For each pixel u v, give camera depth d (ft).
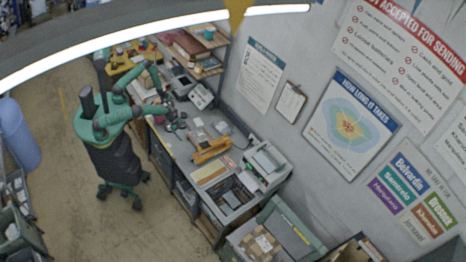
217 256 8.321
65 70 12.441
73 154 9.363
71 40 1.311
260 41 6.376
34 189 7.759
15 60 1.048
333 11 4.483
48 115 10.197
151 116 8.018
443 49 3.022
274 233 6.676
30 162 7.933
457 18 2.547
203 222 8.580
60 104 10.815
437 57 3.182
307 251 6.480
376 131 4.801
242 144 8.105
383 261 5.208
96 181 8.946
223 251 7.206
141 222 8.448
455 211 3.613
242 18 0.354
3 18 9.354
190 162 7.265
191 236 8.597
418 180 4.262
